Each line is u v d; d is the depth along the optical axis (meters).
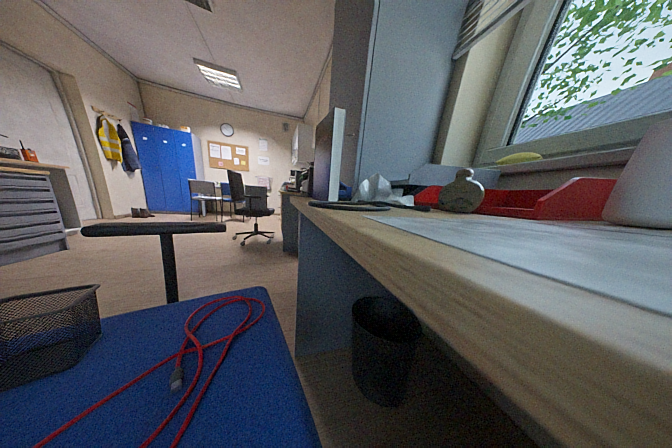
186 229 0.466
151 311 0.430
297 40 2.528
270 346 0.349
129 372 0.303
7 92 2.490
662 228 0.250
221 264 1.776
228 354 0.330
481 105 0.880
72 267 1.607
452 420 0.690
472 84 0.844
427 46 0.804
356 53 0.850
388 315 0.863
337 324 0.882
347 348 0.920
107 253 1.903
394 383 0.667
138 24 2.702
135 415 0.254
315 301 0.820
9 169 1.617
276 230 3.379
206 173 4.646
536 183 0.593
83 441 0.237
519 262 0.077
